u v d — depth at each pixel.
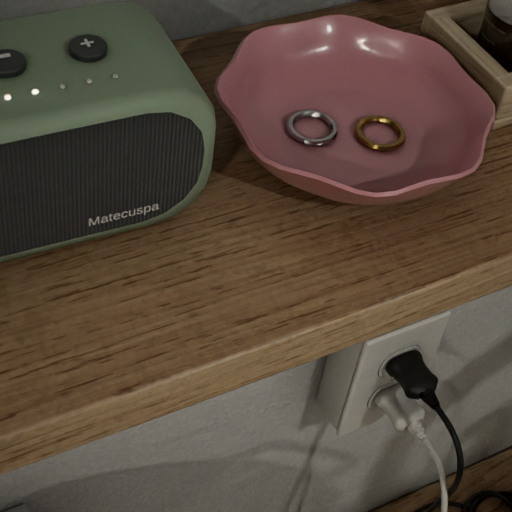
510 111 0.445
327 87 0.449
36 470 0.671
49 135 0.329
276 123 0.430
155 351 0.349
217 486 0.817
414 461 0.986
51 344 0.346
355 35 0.453
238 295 0.370
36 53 0.345
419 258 0.393
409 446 0.952
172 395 0.350
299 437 0.825
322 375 0.766
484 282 0.403
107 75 0.342
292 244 0.390
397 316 0.388
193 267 0.376
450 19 0.462
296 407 0.786
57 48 0.349
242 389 0.726
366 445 0.902
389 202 0.389
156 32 0.368
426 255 0.394
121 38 0.356
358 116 0.439
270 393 0.750
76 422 0.333
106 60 0.347
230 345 0.355
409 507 1.026
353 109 0.442
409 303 0.385
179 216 0.393
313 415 0.809
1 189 0.336
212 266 0.378
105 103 0.334
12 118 0.323
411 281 0.384
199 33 0.474
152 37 0.361
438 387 0.889
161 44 0.362
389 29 0.449
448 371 0.875
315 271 0.382
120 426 0.348
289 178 0.388
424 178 0.411
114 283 0.367
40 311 0.355
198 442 0.750
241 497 0.853
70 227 0.363
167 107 0.343
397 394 0.744
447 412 0.939
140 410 0.347
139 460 0.727
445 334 0.822
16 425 0.323
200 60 0.459
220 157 0.418
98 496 0.735
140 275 0.371
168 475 0.764
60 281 0.365
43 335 0.348
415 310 0.391
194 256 0.380
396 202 0.393
